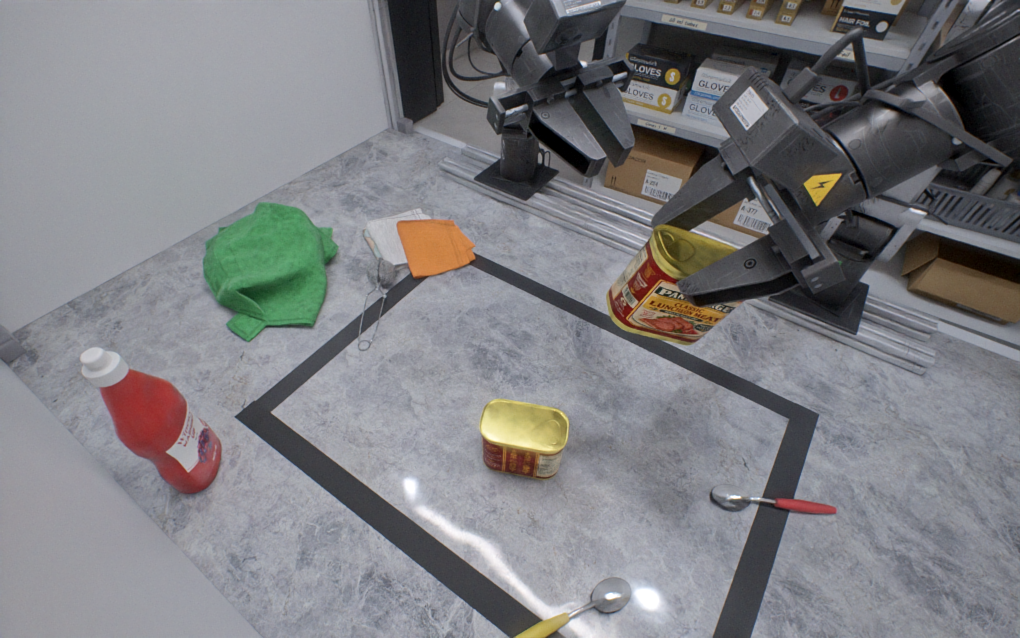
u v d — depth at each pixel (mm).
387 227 873
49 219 703
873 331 720
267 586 505
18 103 623
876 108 303
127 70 702
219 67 802
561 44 392
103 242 774
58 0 612
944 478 598
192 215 874
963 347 741
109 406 450
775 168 285
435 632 480
